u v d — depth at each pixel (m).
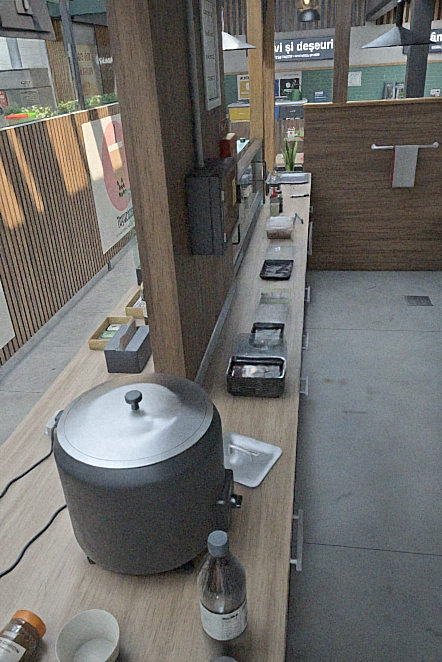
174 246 1.295
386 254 4.798
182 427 0.949
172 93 1.242
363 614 1.892
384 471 2.534
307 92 10.219
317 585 2.007
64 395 1.630
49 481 1.289
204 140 1.614
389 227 4.682
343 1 3.960
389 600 1.935
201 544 1.003
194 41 1.357
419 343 3.624
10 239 3.528
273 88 4.229
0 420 3.093
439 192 4.476
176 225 1.309
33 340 3.910
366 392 3.135
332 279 4.757
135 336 1.767
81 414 1.000
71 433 0.957
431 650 1.765
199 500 0.957
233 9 9.783
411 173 4.374
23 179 3.668
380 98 10.056
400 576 2.021
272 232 2.927
